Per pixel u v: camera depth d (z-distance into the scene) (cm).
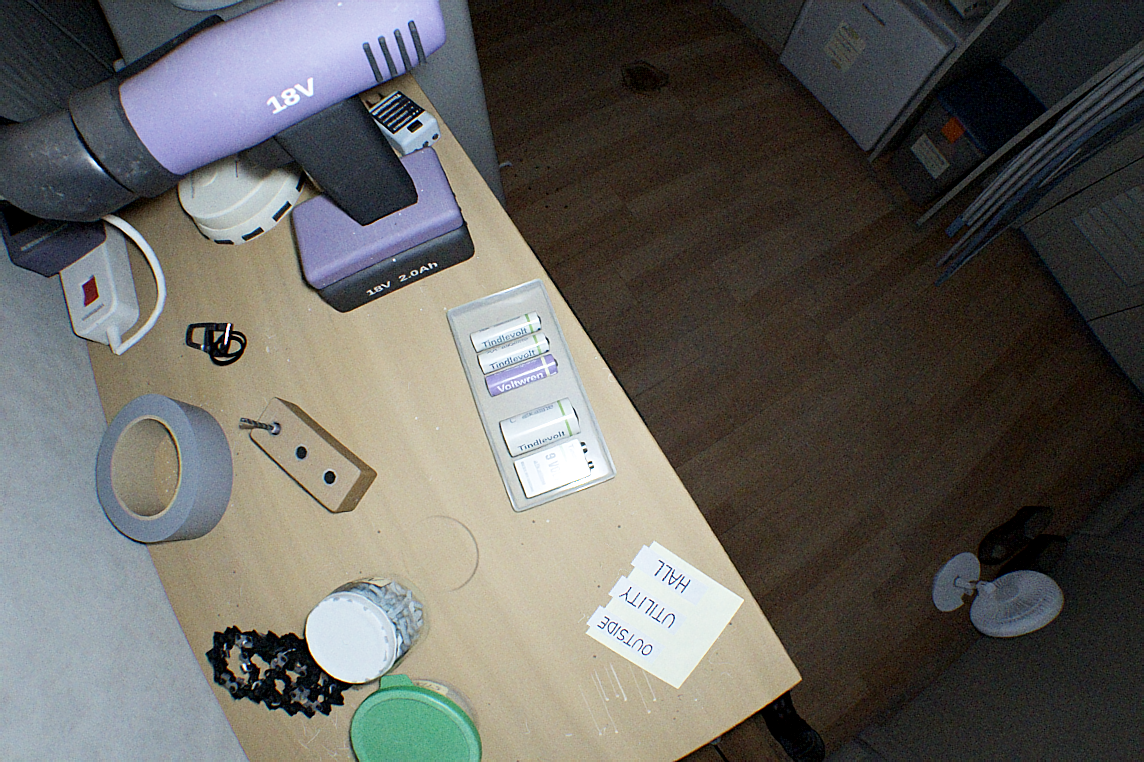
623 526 35.7
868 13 105.3
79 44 59.6
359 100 24.0
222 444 35.3
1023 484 122.6
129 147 16.6
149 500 33.6
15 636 22.7
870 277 135.1
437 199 33.1
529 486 34.0
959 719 93.2
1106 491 122.1
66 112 16.4
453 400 37.4
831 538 120.1
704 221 137.4
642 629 34.0
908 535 120.0
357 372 37.7
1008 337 132.5
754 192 139.8
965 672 104.6
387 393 37.4
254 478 35.8
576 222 136.7
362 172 27.3
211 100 16.7
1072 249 126.2
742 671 33.4
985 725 88.0
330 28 17.0
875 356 130.2
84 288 35.8
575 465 34.4
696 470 123.6
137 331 36.7
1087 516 120.2
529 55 150.1
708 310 132.0
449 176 41.2
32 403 30.2
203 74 16.1
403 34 18.4
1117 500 118.0
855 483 123.0
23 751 20.9
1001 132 104.9
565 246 135.1
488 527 35.5
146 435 34.0
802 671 112.7
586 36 152.4
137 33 50.2
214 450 33.8
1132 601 92.7
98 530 30.4
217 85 16.5
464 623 34.1
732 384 128.1
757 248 136.0
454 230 35.3
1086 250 122.7
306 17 16.6
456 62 75.0
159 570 33.9
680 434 125.4
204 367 37.6
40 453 29.0
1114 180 109.1
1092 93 72.3
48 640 23.9
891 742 97.8
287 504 35.5
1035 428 126.3
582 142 142.3
